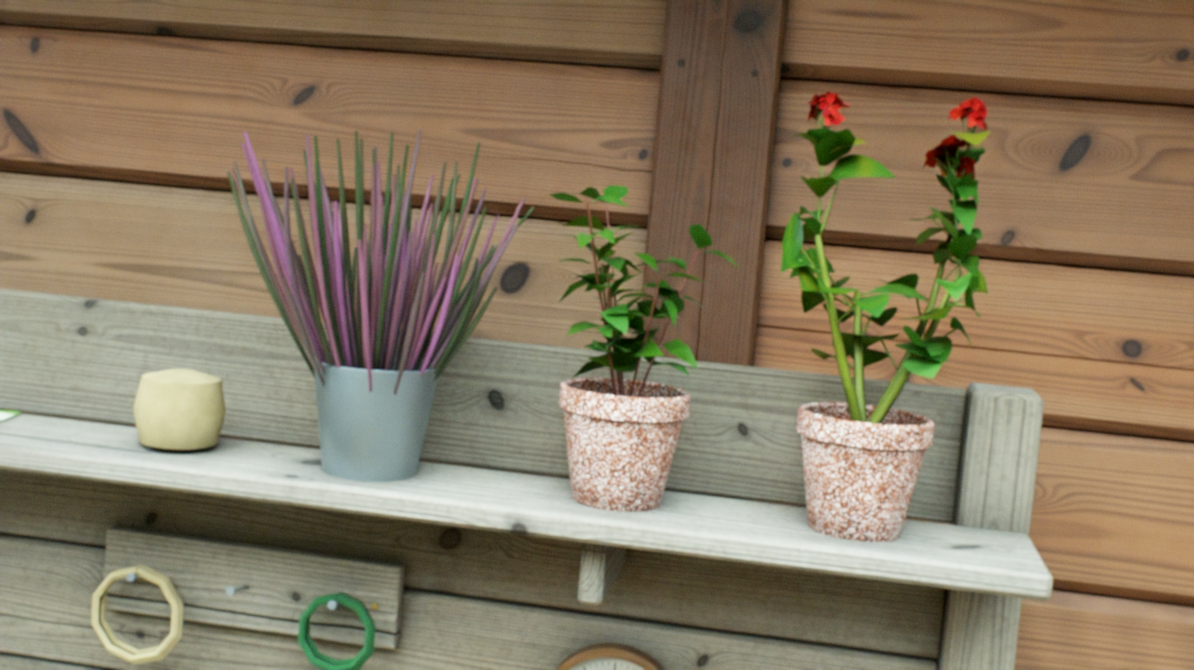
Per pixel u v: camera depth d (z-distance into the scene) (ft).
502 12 4.854
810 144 4.705
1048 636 4.686
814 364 4.756
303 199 5.076
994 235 4.623
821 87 4.711
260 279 5.080
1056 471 4.643
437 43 4.916
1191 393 4.551
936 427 4.098
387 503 3.817
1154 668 4.634
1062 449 4.635
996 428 3.970
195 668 4.564
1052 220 4.588
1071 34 4.535
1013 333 4.635
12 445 4.014
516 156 4.883
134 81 5.109
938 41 4.609
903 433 3.637
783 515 3.936
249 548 4.437
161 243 5.137
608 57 4.823
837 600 4.182
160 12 5.072
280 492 3.869
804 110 4.700
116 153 5.142
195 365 4.488
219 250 5.099
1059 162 4.571
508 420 4.321
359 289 3.885
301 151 5.018
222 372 4.474
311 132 5.006
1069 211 4.576
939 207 4.647
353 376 3.860
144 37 5.129
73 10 5.130
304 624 4.319
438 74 4.910
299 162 5.022
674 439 3.854
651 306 3.836
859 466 3.656
